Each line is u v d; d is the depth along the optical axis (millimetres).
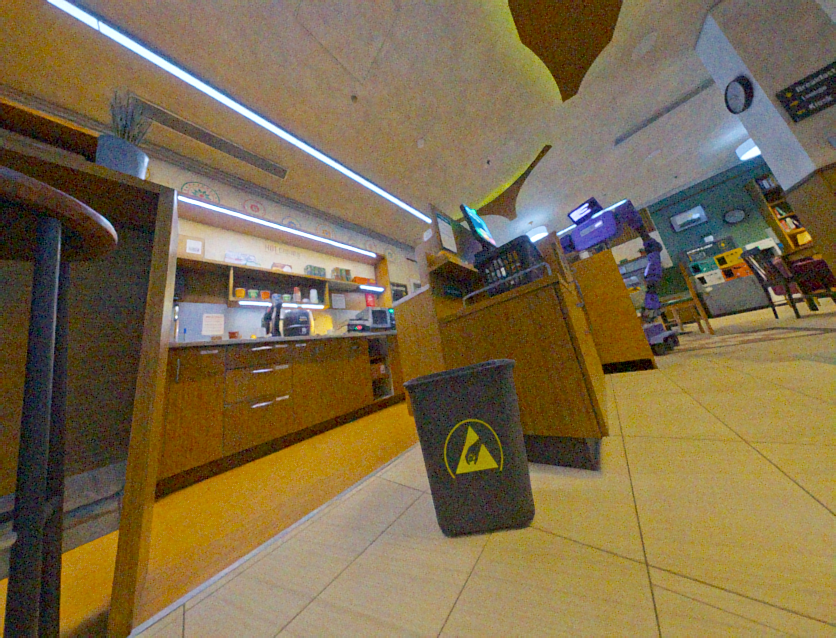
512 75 2258
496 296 931
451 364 1082
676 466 639
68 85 1682
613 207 5395
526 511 550
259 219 2428
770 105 1856
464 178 3449
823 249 1831
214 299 2224
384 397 2853
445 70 2099
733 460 612
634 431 881
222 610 511
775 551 383
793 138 1775
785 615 308
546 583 414
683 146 3844
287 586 535
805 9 1755
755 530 424
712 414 879
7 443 576
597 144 3378
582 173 3944
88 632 533
